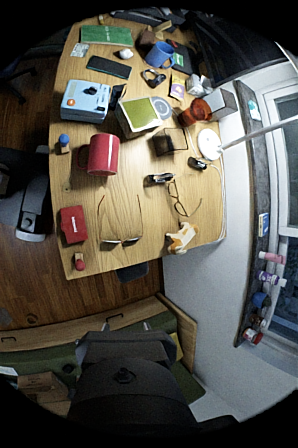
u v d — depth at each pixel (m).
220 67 0.403
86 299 1.167
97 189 0.440
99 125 0.415
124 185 0.478
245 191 0.638
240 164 0.632
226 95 0.454
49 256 1.007
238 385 0.688
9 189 0.707
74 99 0.310
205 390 0.954
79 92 0.311
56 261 1.035
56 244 1.028
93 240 0.450
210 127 0.633
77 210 0.403
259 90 0.521
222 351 0.841
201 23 0.348
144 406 0.051
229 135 0.644
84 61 0.343
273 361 0.531
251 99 0.525
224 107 0.466
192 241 0.639
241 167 0.631
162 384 0.075
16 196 0.735
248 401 0.576
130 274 1.127
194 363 1.148
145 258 0.541
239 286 0.722
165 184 0.549
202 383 1.041
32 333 0.852
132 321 1.099
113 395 0.057
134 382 0.071
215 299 0.880
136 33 0.395
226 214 0.750
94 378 0.074
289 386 0.368
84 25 0.274
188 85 0.529
